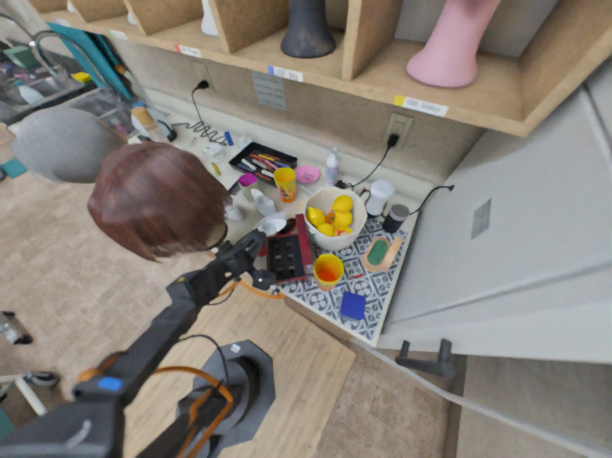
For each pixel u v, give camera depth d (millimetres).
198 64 841
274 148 986
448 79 321
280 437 442
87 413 164
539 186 245
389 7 367
